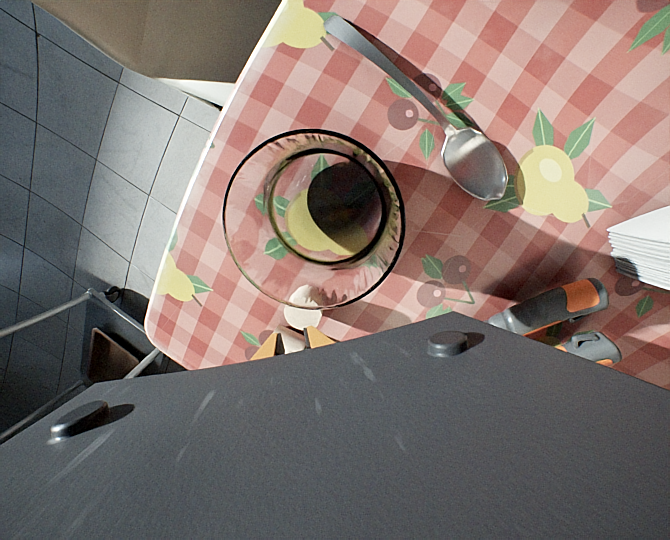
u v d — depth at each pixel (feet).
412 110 0.487
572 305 0.451
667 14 0.396
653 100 0.421
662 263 0.416
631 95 0.422
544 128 0.456
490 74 0.445
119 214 3.425
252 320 0.656
